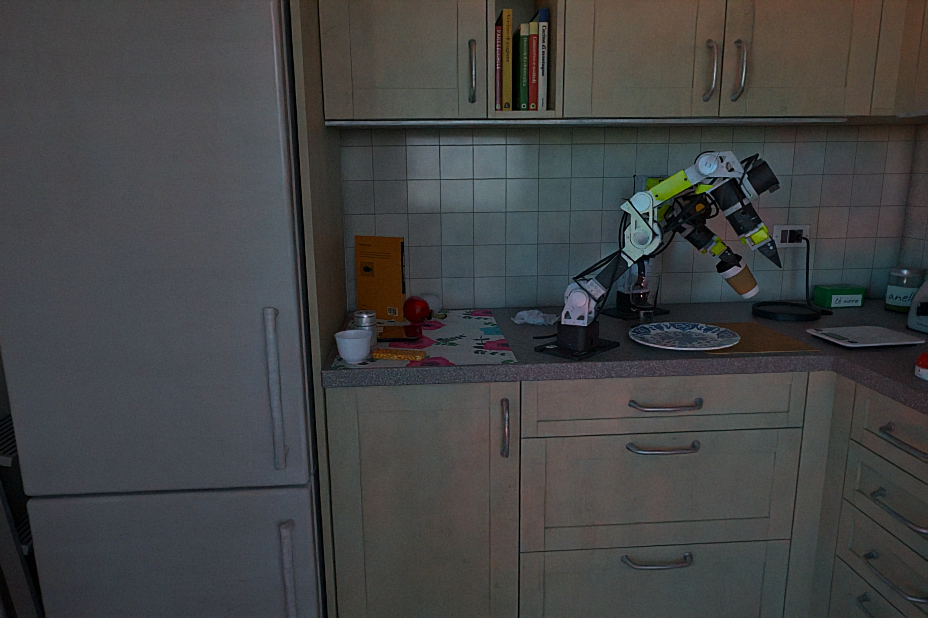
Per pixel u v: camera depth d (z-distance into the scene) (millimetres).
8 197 1233
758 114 1626
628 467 1547
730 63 1595
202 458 1369
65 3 1171
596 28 1564
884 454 1373
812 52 1610
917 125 1990
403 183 1925
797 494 1584
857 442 1462
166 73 1207
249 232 1278
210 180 1252
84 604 1421
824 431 1553
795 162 1992
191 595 1434
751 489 1582
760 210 2016
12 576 1514
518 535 1556
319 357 1412
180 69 1207
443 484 1523
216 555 1418
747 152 1976
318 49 1504
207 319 1308
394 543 1547
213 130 1233
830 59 1617
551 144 1931
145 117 1220
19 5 1166
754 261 2050
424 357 1487
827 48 1611
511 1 1822
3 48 1179
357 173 1910
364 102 1556
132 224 1259
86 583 1411
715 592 1636
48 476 1354
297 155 1367
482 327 1770
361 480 1507
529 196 1959
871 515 1418
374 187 1922
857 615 1484
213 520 1400
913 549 1299
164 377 1327
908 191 2033
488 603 1598
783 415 1537
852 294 1960
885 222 2052
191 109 1223
